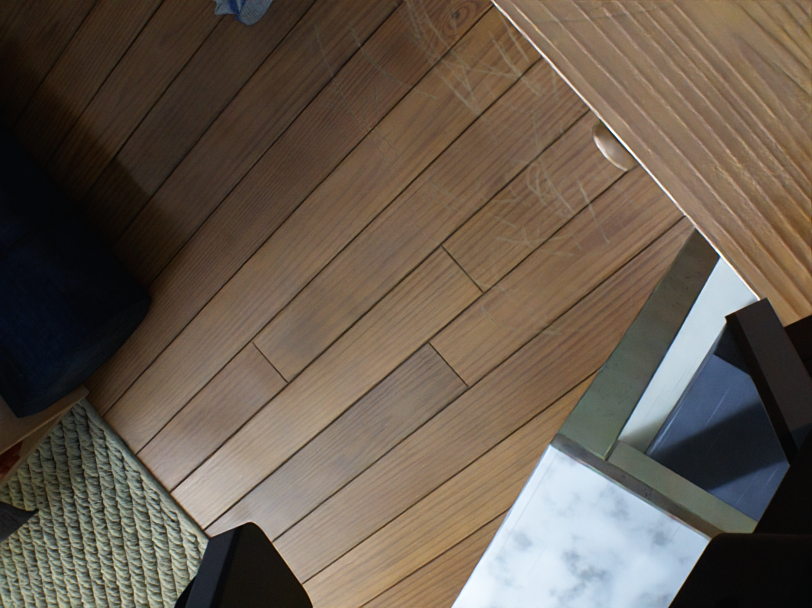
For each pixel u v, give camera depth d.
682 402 1.054
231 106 1.529
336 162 1.493
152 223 1.662
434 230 1.468
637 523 0.693
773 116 0.518
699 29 0.518
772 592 0.098
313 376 1.638
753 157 0.529
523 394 1.502
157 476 1.854
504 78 1.352
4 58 1.671
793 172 0.523
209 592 0.164
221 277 1.643
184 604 0.173
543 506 0.718
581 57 0.548
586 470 0.695
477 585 0.764
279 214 1.561
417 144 1.434
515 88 1.351
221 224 1.609
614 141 0.614
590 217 1.371
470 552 1.637
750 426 1.032
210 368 1.717
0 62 1.677
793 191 0.527
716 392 1.035
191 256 1.653
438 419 1.574
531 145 1.369
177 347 1.730
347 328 1.583
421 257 1.491
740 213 0.542
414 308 1.525
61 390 1.677
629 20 0.531
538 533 0.727
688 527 0.679
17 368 1.588
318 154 1.500
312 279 1.586
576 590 0.731
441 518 1.636
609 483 0.691
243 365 1.687
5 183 1.600
